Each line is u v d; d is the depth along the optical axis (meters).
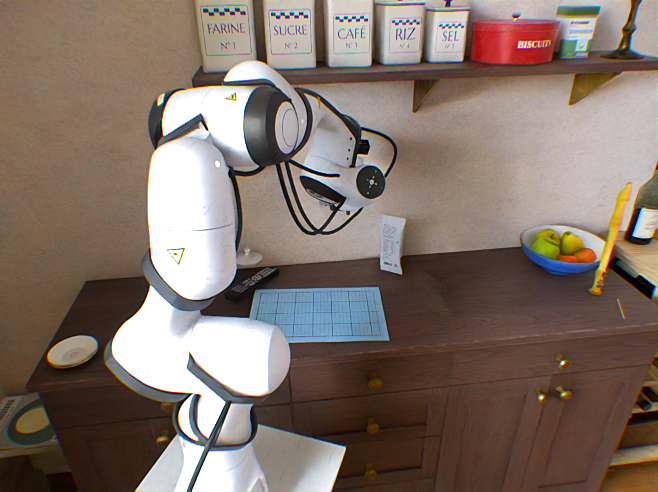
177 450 0.945
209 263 0.606
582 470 1.533
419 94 1.276
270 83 0.688
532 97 1.376
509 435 1.402
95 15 1.144
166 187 0.577
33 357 1.590
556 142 1.454
